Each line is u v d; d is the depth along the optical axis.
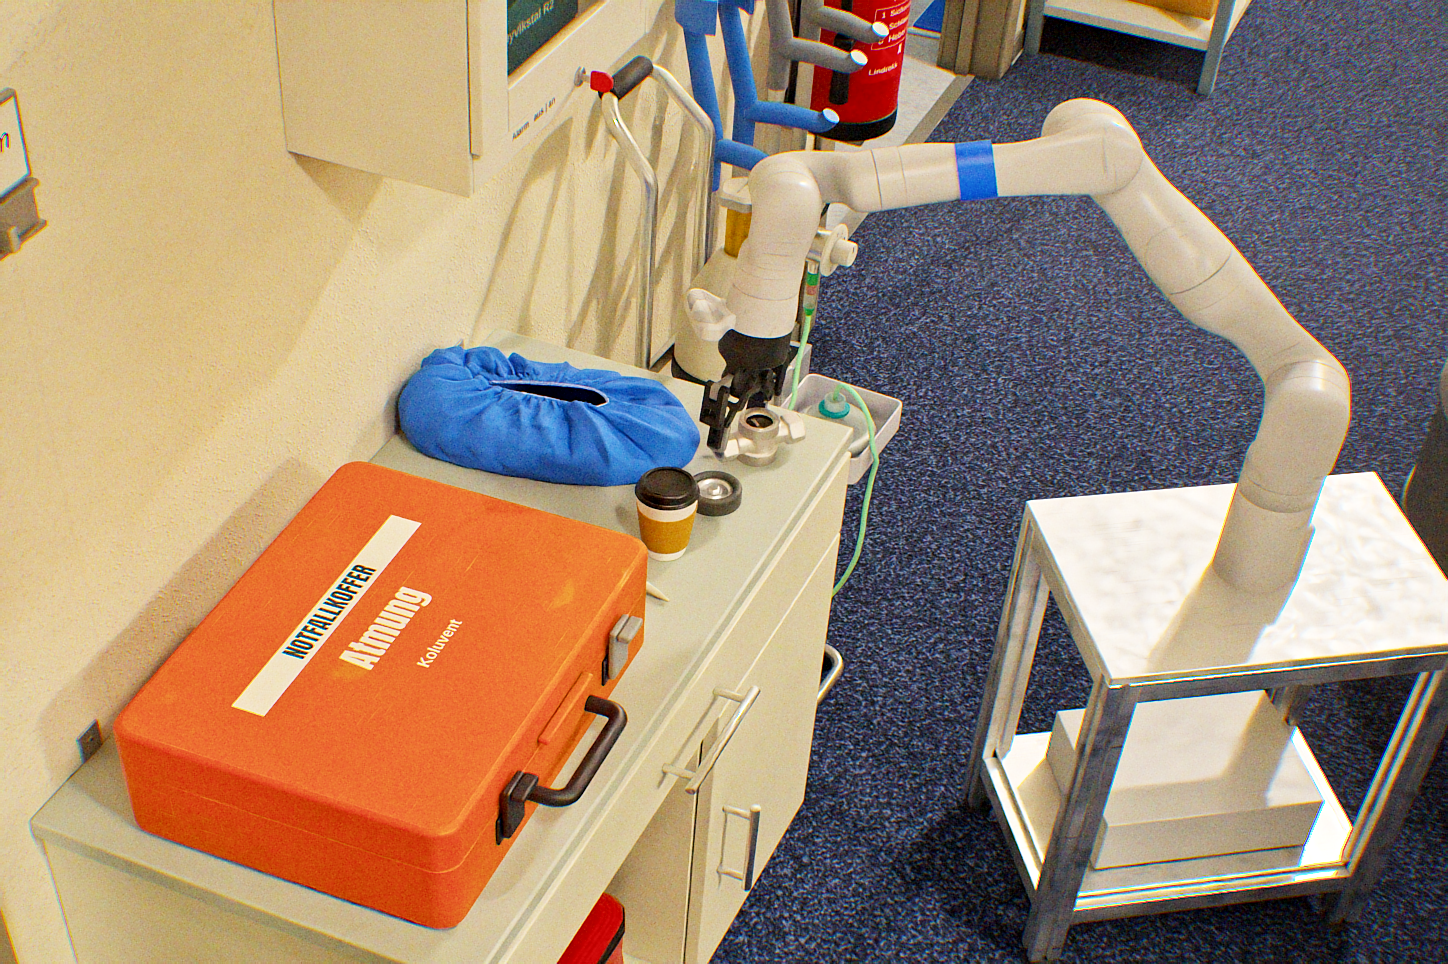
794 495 2.426
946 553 3.526
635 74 2.600
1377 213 4.399
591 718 2.120
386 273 2.318
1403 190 4.474
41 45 1.634
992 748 2.985
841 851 3.029
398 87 1.927
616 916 2.587
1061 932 2.829
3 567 1.831
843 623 3.387
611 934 2.571
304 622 2.017
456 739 1.913
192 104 1.857
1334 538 2.669
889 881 2.991
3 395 1.747
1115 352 3.978
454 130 1.935
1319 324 4.081
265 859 1.950
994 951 2.906
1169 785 2.829
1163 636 2.518
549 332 2.816
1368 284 4.195
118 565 2.008
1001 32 4.656
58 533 1.894
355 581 2.063
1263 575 2.563
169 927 2.060
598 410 2.395
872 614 3.406
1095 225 4.308
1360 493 2.739
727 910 2.782
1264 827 2.838
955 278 4.139
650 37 2.787
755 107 2.943
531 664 1.990
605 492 2.414
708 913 2.680
